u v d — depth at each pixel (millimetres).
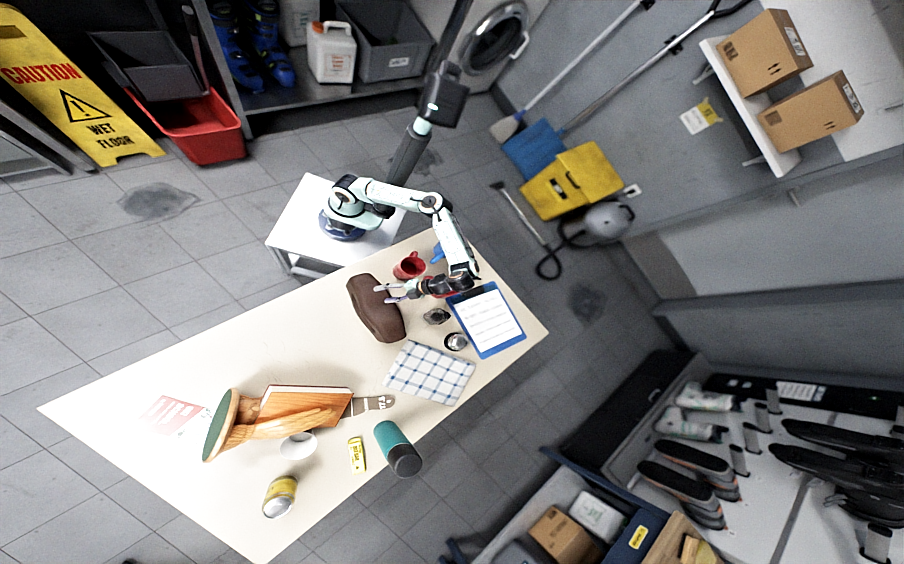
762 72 1117
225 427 557
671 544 1115
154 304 1255
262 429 616
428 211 642
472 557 1627
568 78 1785
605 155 1939
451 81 418
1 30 839
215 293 1345
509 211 2104
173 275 1295
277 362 766
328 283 845
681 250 2233
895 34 1024
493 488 1737
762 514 1302
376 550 1446
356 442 798
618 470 1665
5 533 1008
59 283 1151
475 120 2107
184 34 1255
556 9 1603
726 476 1275
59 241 1169
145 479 636
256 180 1484
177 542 1172
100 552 1088
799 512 1251
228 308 1356
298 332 796
